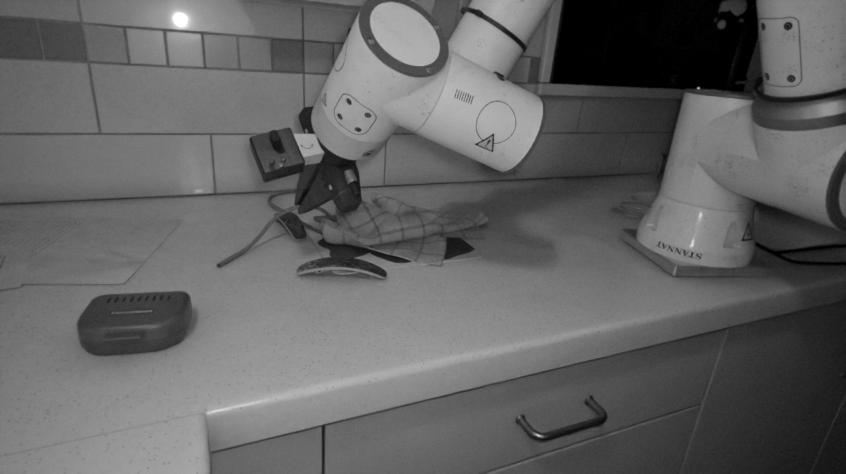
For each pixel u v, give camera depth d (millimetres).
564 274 638
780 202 547
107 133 751
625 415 630
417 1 763
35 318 462
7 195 727
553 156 1109
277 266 601
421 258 646
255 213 771
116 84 733
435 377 446
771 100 498
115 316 423
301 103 848
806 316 731
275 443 427
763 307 633
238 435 383
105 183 772
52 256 582
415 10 420
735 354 687
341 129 463
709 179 638
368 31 386
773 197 551
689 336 589
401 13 411
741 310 615
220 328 467
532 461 585
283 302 521
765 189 554
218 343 445
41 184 739
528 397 540
